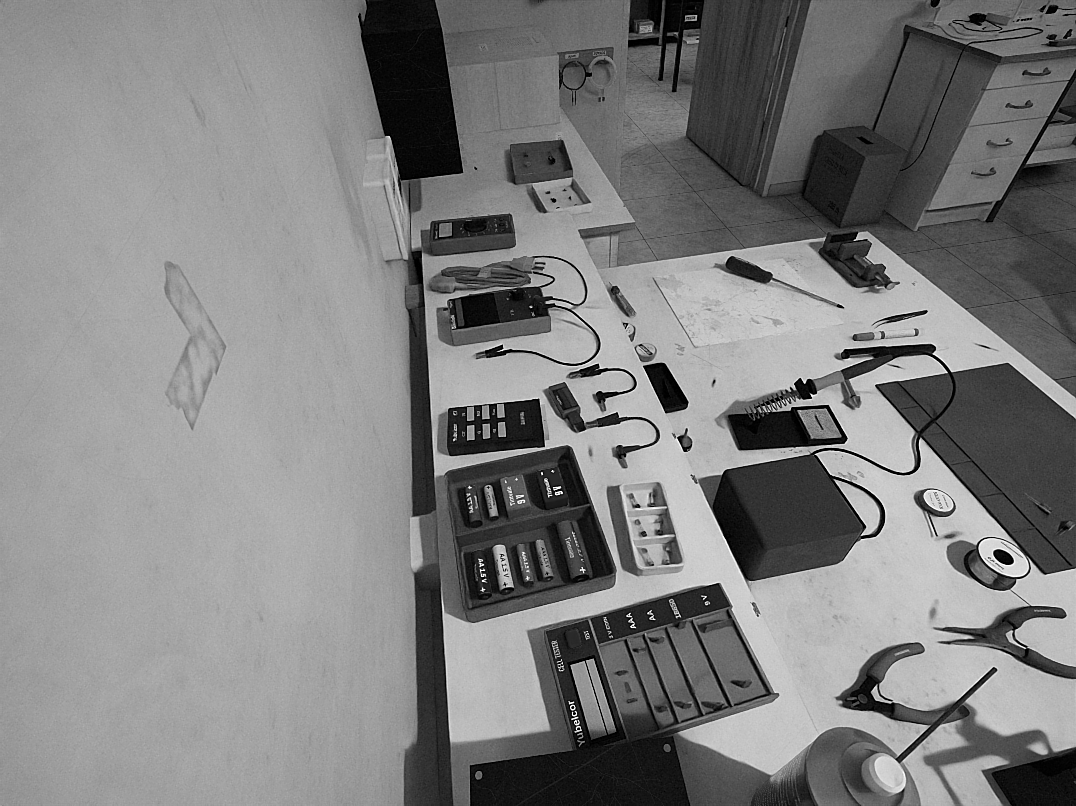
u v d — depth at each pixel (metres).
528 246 1.014
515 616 0.526
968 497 0.765
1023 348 2.115
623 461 0.644
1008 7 2.621
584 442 0.675
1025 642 0.628
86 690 0.139
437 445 0.683
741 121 3.082
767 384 0.940
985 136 2.436
